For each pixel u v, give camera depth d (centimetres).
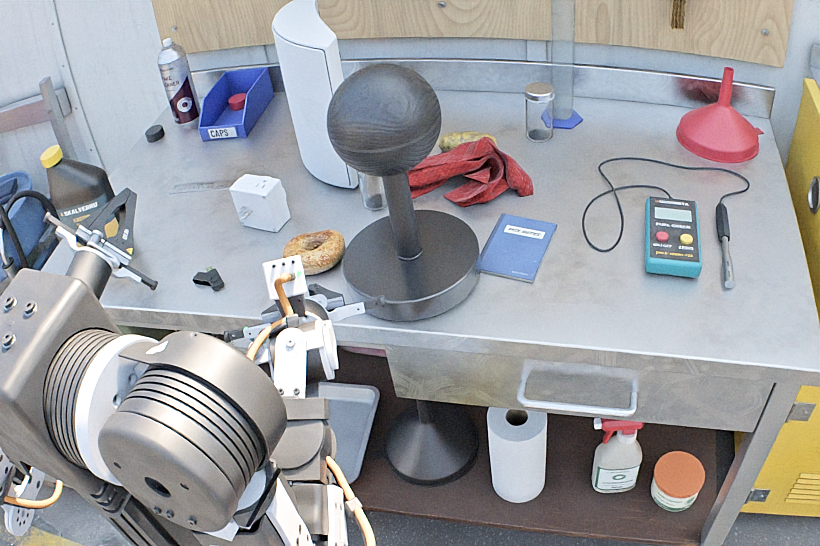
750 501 152.8
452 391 106.0
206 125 129.7
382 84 75.0
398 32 130.8
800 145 125.5
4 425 41.2
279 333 62.5
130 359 40.7
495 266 101.1
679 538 138.7
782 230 106.2
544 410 106.3
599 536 140.4
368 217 110.5
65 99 150.1
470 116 128.7
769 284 98.6
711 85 125.0
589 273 100.7
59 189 94.8
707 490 145.3
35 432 39.5
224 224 111.6
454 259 97.1
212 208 114.7
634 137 122.9
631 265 101.5
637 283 99.2
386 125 75.5
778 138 139.9
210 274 102.2
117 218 104.0
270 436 42.9
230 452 39.8
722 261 100.3
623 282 99.4
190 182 120.5
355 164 79.9
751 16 115.5
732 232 105.9
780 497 149.9
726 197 111.5
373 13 127.8
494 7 124.0
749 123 120.0
